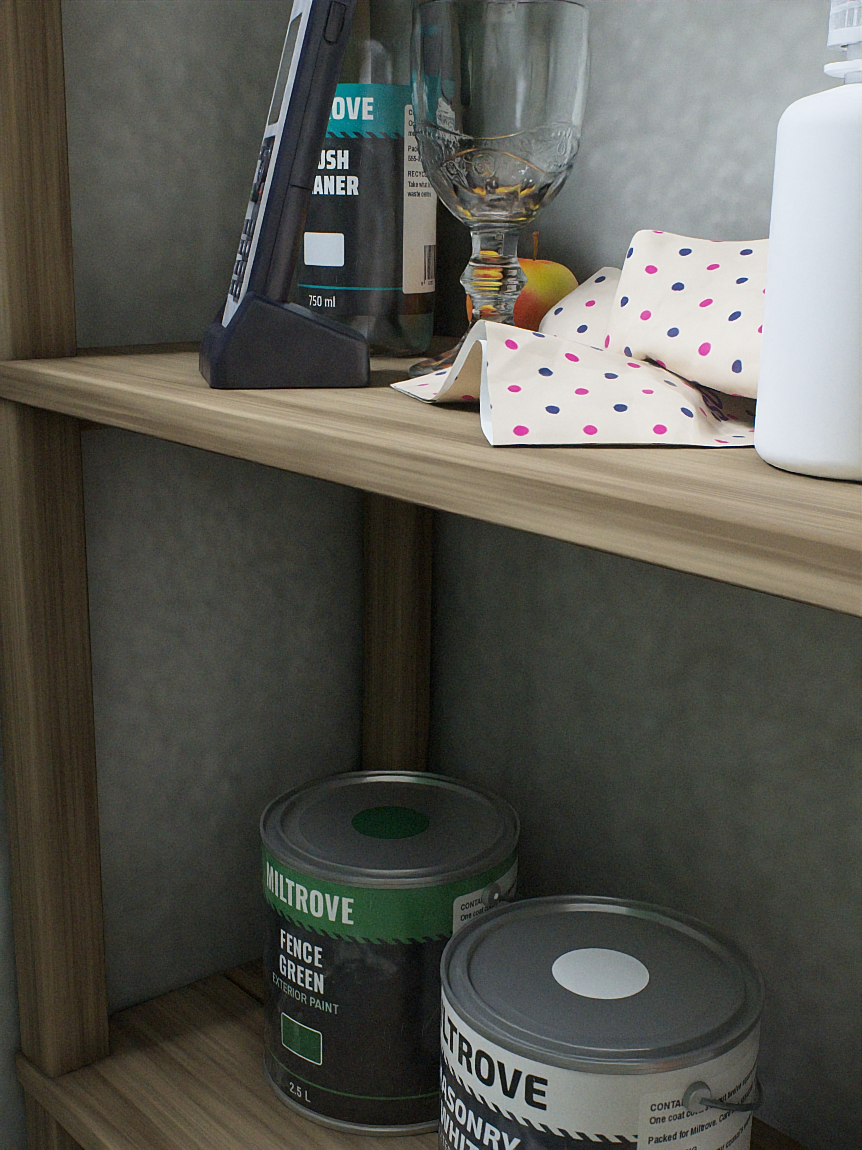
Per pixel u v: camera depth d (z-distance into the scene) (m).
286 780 0.978
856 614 0.369
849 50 0.438
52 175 0.724
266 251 0.635
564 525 0.443
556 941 0.694
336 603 0.975
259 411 0.572
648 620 0.835
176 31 0.809
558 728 0.907
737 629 0.787
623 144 0.794
